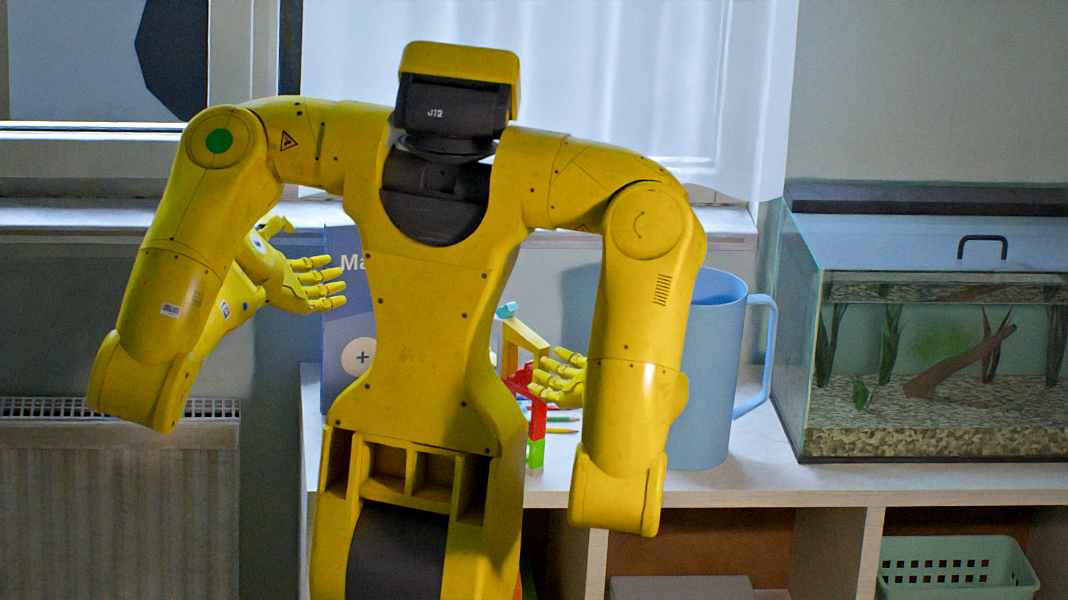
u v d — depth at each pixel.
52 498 3.557
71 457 3.540
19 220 3.475
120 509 3.580
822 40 3.518
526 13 3.342
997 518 3.827
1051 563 3.739
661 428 2.544
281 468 3.687
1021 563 3.755
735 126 3.411
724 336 3.292
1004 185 3.635
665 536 3.776
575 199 2.602
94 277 3.539
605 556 3.345
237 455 3.566
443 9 3.340
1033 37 3.550
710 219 3.623
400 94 2.651
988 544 3.812
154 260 2.606
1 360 3.572
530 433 3.305
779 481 3.353
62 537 3.582
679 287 2.557
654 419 2.535
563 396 3.061
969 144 3.604
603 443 2.535
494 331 3.310
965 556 3.814
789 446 3.449
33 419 3.508
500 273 2.671
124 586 3.625
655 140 3.372
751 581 3.823
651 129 3.368
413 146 2.676
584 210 2.605
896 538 3.791
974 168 3.619
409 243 2.662
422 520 2.751
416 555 2.731
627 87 3.399
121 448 3.536
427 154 2.630
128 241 3.491
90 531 3.586
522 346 3.275
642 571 3.795
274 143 2.680
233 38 3.475
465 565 2.710
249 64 3.492
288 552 3.742
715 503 3.327
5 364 3.575
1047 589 3.756
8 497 3.548
